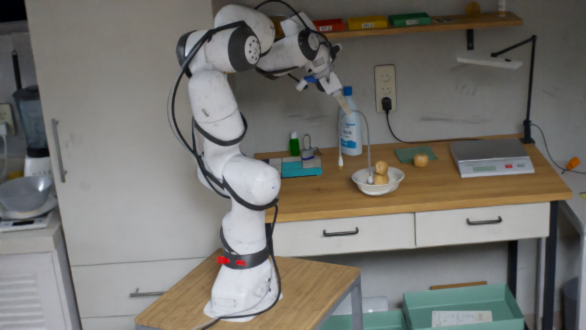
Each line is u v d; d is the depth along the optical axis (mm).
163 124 2610
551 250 2739
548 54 3096
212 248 2746
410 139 3204
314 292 2333
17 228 2730
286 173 2967
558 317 3444
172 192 2683
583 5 3034
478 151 2915
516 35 3073
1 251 2697
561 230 3256
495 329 2893
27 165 2976
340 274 2419
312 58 2463
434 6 3040
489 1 3033
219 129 2118
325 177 2915
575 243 3347
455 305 3139
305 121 3182
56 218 2816
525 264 3376
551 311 2814
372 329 3169
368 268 3380
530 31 3068
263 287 2289
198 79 2083
